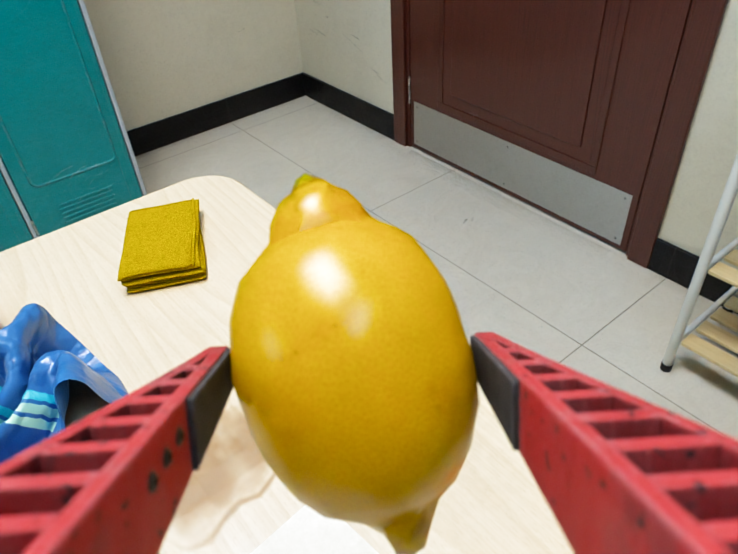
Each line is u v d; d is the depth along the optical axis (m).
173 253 0.562
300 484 0.111
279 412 0.107
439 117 2.101
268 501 0.389
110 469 0.069
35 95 1.544
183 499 0.393
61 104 1.593
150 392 0.101
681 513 0.054
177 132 2.398
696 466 0.070
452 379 0.112
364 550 0.362
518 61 1.736
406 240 0.119
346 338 0.104
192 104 2.397
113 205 1.812
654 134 1.520
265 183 2.140
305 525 0.375
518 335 1.523
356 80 2.380
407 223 1.916
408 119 2.236
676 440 0.071
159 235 0.593
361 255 0.111
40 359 0.430
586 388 0.094
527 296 1.631
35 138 1.591
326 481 0.108
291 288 0.108
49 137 1.611
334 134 2.404
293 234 0.118
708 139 1.422
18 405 0.423
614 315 1.562
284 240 0.118
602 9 1.477
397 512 0.114
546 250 1.780
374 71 2.269
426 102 2.121
